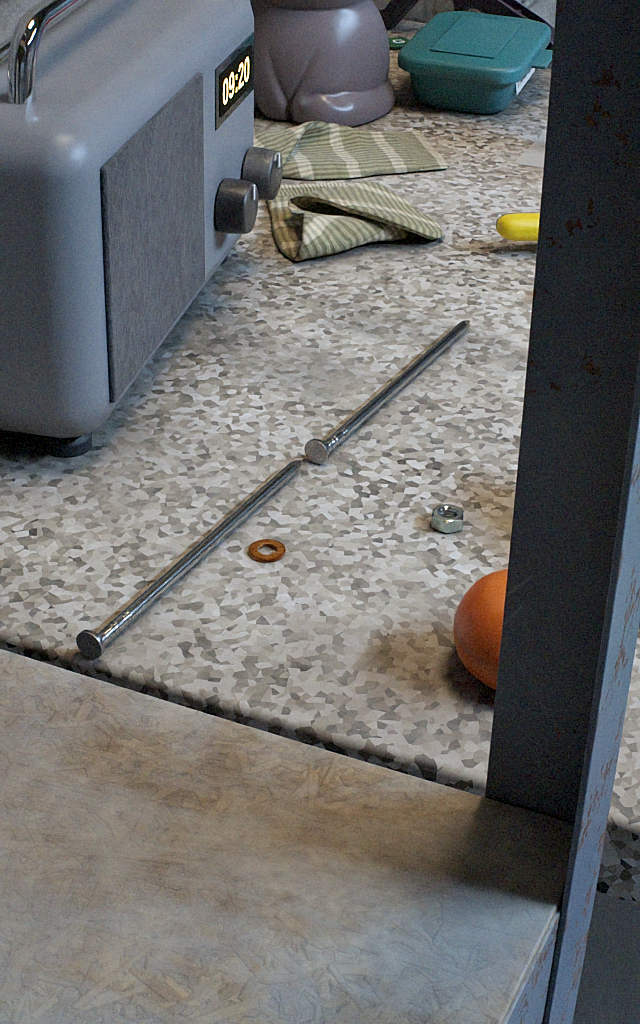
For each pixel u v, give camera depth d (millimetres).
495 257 945
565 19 363
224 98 828
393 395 804
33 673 527
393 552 697
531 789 477
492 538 707
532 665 455
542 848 466
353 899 449
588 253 389
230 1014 414
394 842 468
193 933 437
